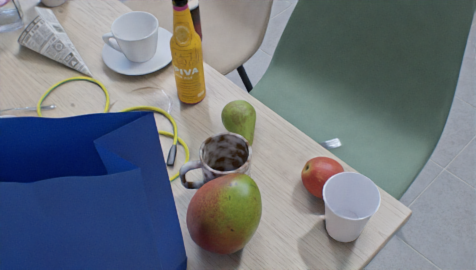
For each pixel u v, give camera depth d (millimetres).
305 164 805
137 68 1010
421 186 1718
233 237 682
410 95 1199
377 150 1224
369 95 1273
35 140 516
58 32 1025
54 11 1155
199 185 812
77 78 1005
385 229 783
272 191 832
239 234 682
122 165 457
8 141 515
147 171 539
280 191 831
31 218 470
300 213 804
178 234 681
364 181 744
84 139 518
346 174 747
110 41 999
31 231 483
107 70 1026
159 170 555
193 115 943
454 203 1673
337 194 774
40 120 487
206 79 1003
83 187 443
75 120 489
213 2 1585
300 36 1310
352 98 1298
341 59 1291
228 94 975
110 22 1125
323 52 1307
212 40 1505
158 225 613
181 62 877
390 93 1238
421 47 1142
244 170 759
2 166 557
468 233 1602
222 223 673
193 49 861
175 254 691
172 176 855
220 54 1456
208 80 1001
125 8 1157
